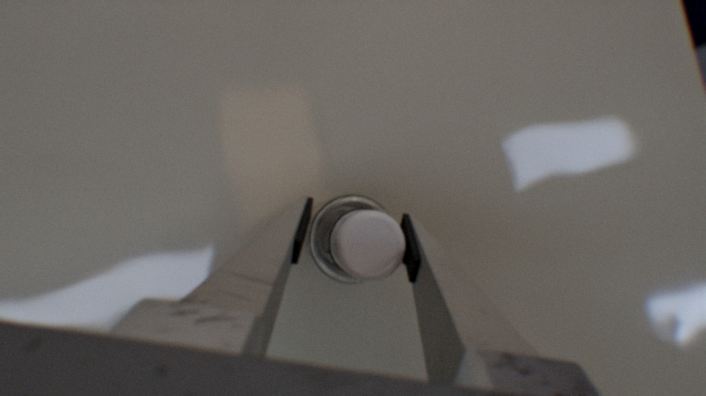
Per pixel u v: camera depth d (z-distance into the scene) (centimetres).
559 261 22.0
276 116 19.1
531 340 21.3
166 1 18.4
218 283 7.3
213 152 18.4
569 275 22.0
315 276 19.1
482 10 21.9
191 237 18.0
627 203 23.2
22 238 16.6
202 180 18.2
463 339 7.0
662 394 22.9
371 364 19.4
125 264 17.3
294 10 19.6
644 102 23.9
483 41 21.8
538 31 22.6
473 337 7.1
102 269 17.1
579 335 21.9
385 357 19.5
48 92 17.1
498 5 22.1
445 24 21.4
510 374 5.9
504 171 21.6
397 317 19.8
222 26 18.8
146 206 17.7
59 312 16.7
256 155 18.8
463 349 6.8
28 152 16.8
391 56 20.6
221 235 18.3
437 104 21.0
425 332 9.2
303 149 19.3
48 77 17.1
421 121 20.7
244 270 7.9
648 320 23.0
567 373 6.2
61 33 17.4
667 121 24.2
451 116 21.1
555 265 21.9
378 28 20.5
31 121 16.9
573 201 22.4
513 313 21.2
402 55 20.7
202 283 7.2
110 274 17.2
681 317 23.5
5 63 16.8
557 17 22.9
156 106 18.0
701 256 24.1
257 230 18.6
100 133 17.4
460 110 21.2
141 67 18.0
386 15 20.7
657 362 22.9
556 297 21.8
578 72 23.0
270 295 7.3
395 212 20.1
